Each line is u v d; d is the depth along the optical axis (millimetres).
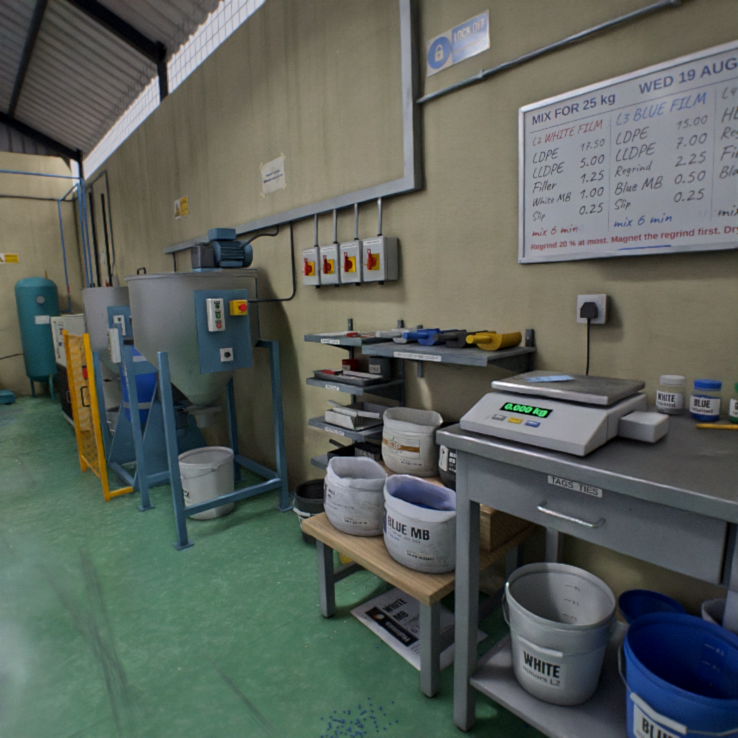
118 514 2687
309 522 1701
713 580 750
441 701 1372
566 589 1298
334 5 2081
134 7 3491
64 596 1915
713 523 742
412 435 1730
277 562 2161
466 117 1658
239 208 2966
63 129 5940
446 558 1337
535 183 1490
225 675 1494
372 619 1751
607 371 1413
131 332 3668
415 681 1452
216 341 2301
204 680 1473
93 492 3012
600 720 1074
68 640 1653
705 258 1184
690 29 1128
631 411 1052
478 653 1560
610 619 1090
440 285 1850
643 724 940
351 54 2043
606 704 1118
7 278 6109
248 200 2870
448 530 1331
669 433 1044
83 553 2260
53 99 5229
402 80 1787
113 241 5244
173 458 2239
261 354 2993
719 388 1110
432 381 1948
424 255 1891
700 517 756
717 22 1084
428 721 1305
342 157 2178
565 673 1094
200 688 1440
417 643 1618
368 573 2055
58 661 1549
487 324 1713
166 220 3934
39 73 4748
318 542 1723
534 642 1115
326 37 2150
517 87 1499
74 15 3752
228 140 2965
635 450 943
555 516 916
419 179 1838
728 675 992
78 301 6717
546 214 1477
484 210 1657
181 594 1930
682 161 1180
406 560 1382
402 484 1548
